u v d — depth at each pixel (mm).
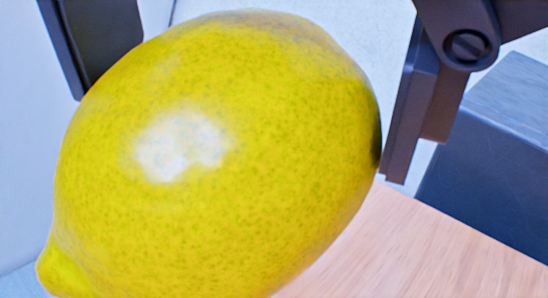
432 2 91
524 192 383
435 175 414
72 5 124
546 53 904
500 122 383
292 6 1124
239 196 109
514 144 378
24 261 1182
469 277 301
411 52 106
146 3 1169
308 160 113
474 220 408
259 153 109
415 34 110
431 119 121
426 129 124
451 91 113
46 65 999
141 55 126
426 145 1063
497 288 298
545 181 373
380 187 373
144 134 110
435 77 101
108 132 113
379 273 283
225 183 108
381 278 280
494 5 93
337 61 125
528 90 516
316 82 118
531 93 508
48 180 1146
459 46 97
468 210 408
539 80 587
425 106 108
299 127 112
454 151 402
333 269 276
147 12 1187
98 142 114
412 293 275
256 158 109
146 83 115
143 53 126
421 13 94
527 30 95
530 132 383
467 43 97
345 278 272
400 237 321
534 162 374
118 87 118
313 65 120
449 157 405
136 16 155
